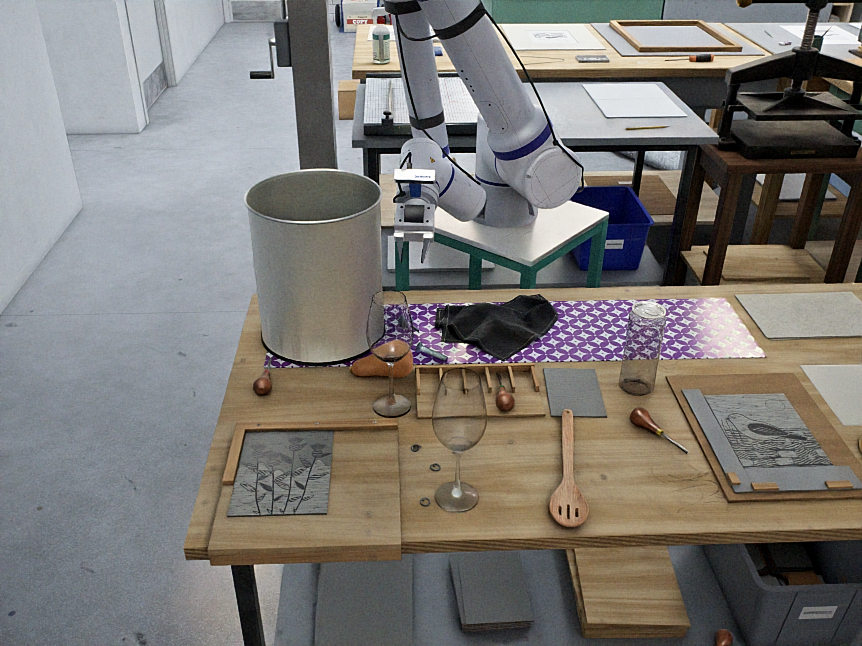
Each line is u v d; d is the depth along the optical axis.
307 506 1.266
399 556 1.219
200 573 2.262
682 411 1.496
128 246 3.974
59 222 4.060
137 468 2.624
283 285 1.534
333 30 8.003
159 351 3.197
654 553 1.902
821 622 1.690
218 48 7.362
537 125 1.926
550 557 1.949
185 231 4.120
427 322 1.754
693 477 1.349
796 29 3.987
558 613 1.812
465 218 2.029
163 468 2.624
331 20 8.321
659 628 1.748
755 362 1.635
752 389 1.547
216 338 3.278
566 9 5.002
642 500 1.303
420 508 1.285
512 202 2.217
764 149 2.900
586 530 1.247
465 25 1.754
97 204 4.401
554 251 2.145
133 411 2.875
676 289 1.886
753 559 1.879
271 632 2.099
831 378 1.589
